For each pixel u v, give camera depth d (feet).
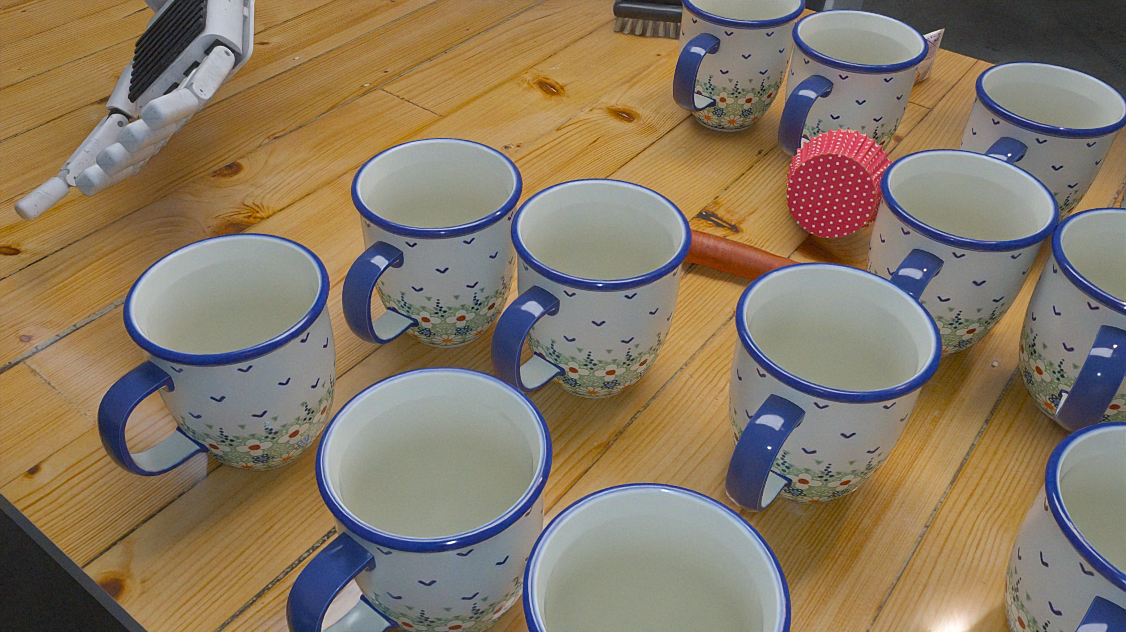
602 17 2.879
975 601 1.390
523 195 2.156
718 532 1.121
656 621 1.269
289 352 1.350
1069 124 2.017
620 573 1.224
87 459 1.558
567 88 2.539
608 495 1.125
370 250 1.551
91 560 1.414
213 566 1.410
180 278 1.468
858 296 1.466
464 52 2.686
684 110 2.462
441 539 1.072
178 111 1.530
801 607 1.377
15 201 2.100
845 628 1.353
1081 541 1.087
